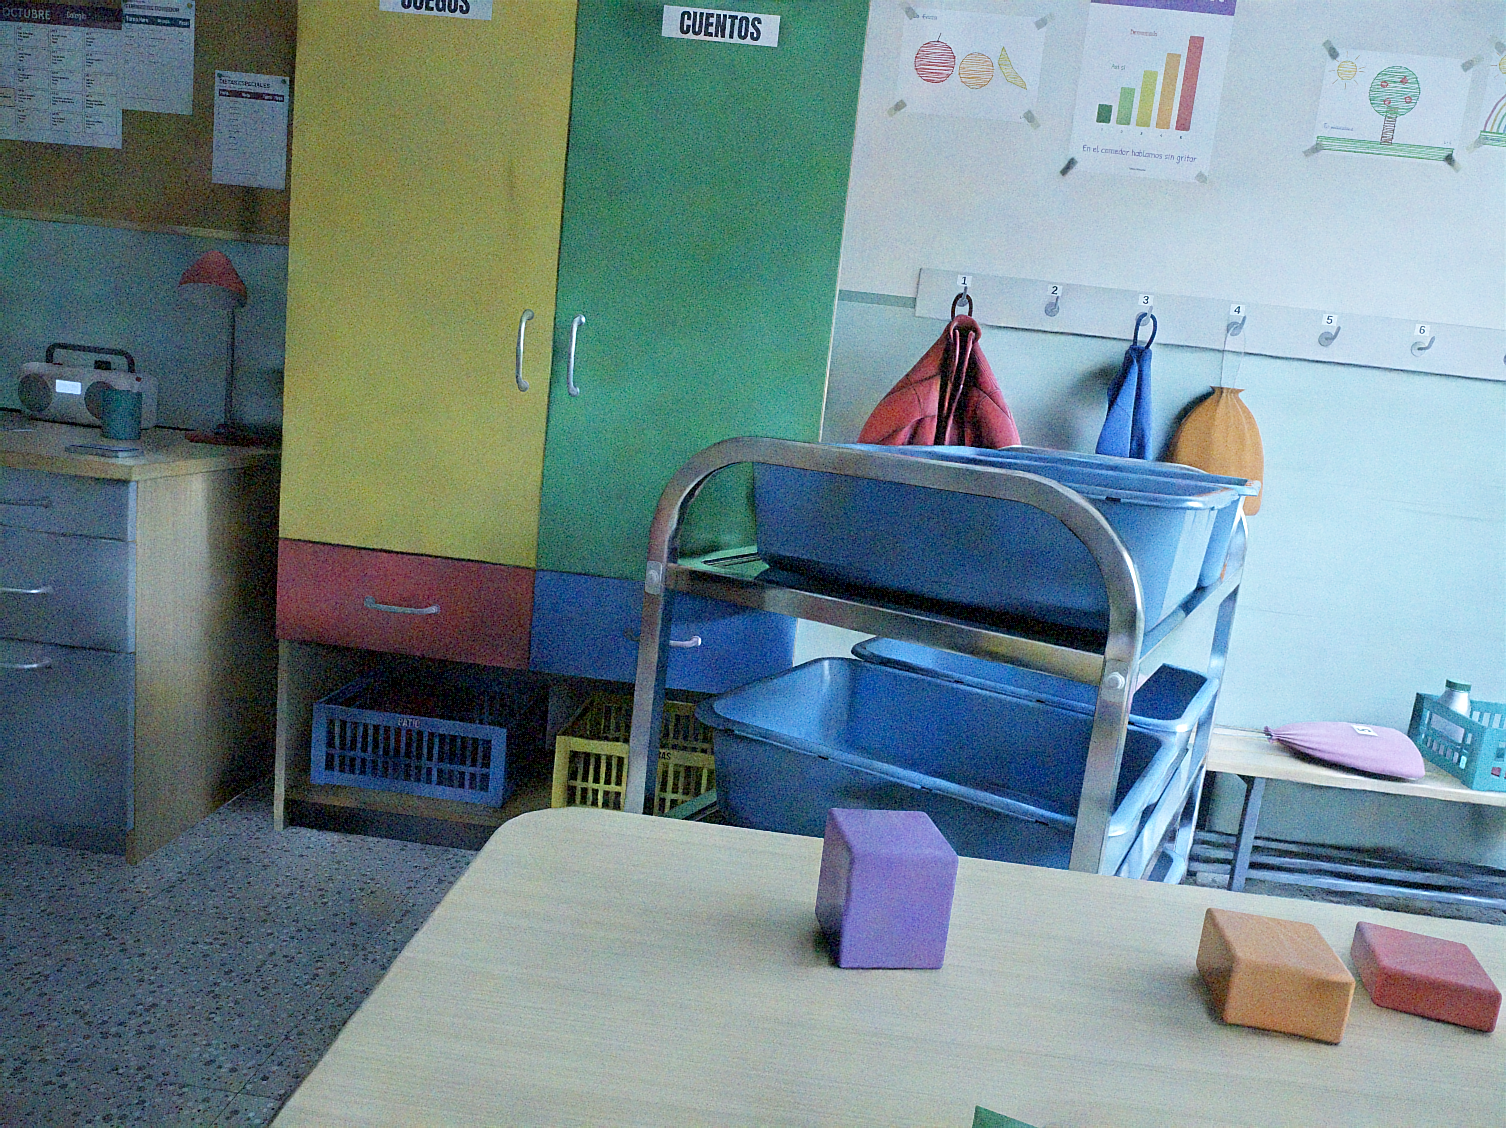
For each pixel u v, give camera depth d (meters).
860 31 1.762
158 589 1.869
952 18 2.185
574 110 1.813
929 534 1.024
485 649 1.978
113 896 1.784
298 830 2.101
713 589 1.075
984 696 1.369
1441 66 2.136
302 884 1.895
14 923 1.671
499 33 1.801
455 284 1.874
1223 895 0.622
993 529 0.989
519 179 1.838
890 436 2.176
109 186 2.344
